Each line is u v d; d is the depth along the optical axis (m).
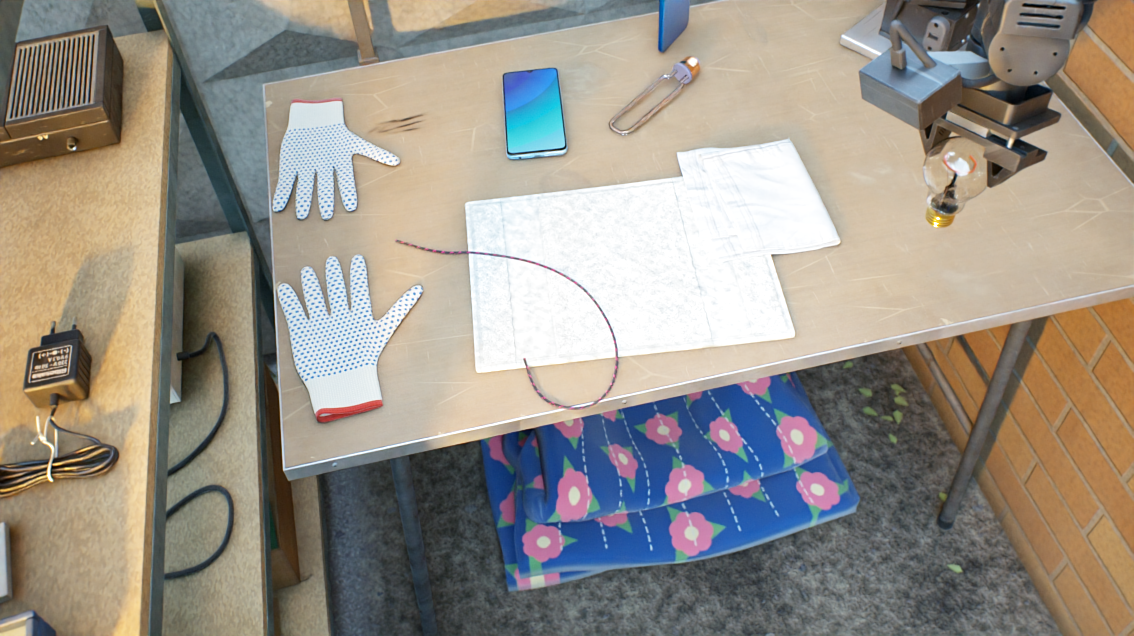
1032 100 0.853
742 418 1.679
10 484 0.826
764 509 1.652
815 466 1.697
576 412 1.044
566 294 1.128
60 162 1.089
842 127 1.281
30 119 1.051
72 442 0.855
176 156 1.143
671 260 1.150
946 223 0.968
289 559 1.494
